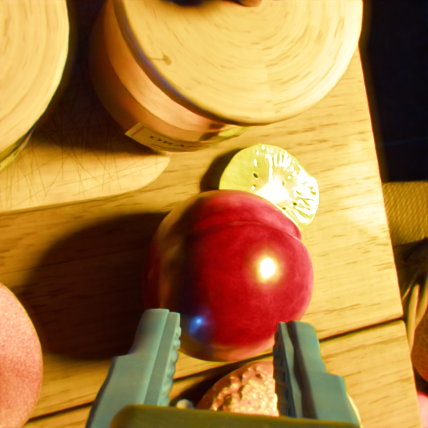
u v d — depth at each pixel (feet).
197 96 0.583
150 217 0.907
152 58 0.569
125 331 0.888
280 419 0.245
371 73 4.026
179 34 0.579
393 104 4.078
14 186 0.792
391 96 4.075
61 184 0.813
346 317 1.017
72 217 0.868
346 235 1.023
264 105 0.607
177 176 0.924
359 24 0.650
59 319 0.856
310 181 0.968
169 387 0.517
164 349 0.530
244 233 0.723
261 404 0.859
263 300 0.716
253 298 0.710
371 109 4.016
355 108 1.039
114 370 0.485
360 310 1.027
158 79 0.577
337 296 1.013
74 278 0.866
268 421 0.242
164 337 0.553
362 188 1.038
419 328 1.975
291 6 0.622
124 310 0.889
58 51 0.539
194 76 0.583
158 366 0.499
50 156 0.809
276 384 0.571
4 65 0.523
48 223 0.856
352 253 1.026
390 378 1.043
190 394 0.919
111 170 0.837
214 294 0.703
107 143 0.836
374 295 1.038
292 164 0.958
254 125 0.623
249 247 0.716
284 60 0.617
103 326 0.877
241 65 0.600
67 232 0.865
